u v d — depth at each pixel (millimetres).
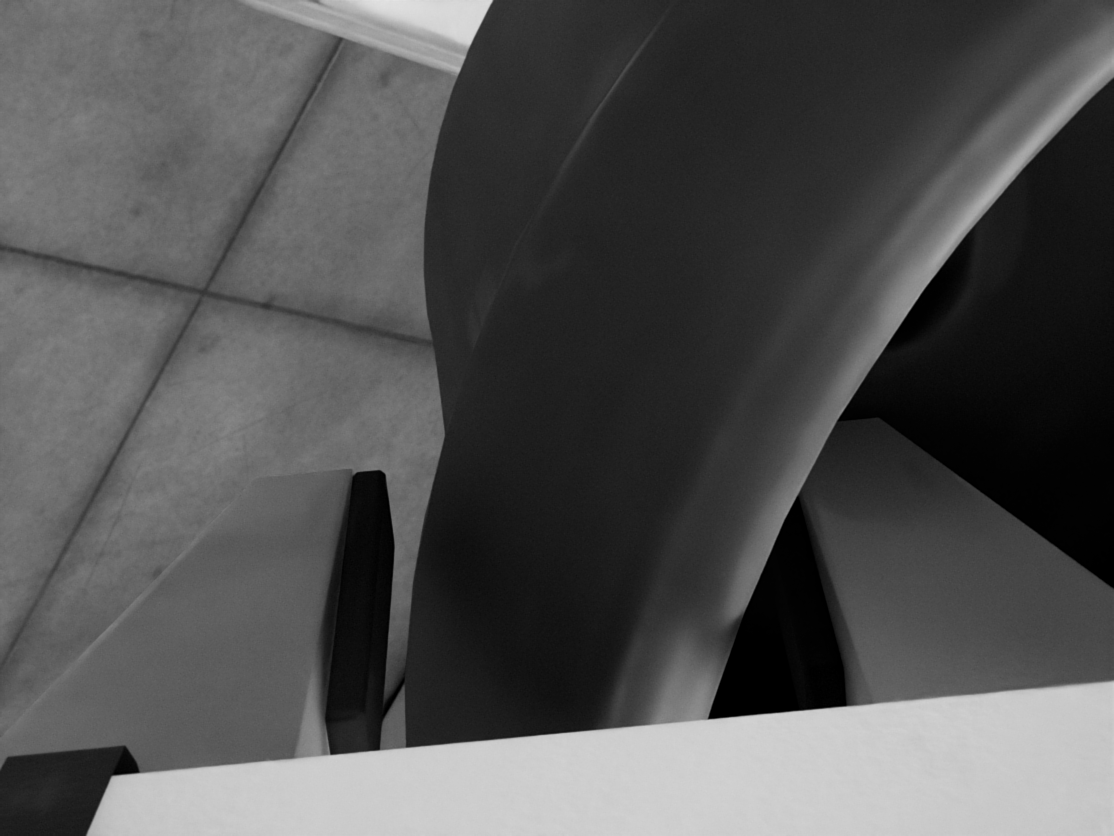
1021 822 92
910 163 135
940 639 132
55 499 1804
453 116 252
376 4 427
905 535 147
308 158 1765
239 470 1890
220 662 139
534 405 157
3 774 100
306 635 141
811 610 146
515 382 160
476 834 95
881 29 143
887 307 136
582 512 148
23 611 1844
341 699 141
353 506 165
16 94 1603
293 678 136
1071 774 94
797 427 137
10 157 1626
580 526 148
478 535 161
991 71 135
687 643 140
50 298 1705
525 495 155
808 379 136
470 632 161
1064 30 134
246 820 97
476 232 217
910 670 128
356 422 1932
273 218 1777
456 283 223
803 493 156
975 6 139
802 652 142
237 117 1711
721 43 155
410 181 1830
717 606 139
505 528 157
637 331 148
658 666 140
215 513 1900
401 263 1869
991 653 129
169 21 1638
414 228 1858
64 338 1730
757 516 138
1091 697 99
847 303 136
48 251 1683
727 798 95
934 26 140
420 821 96
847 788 95
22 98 1607
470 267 216
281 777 100
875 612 136
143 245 1725
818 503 154
